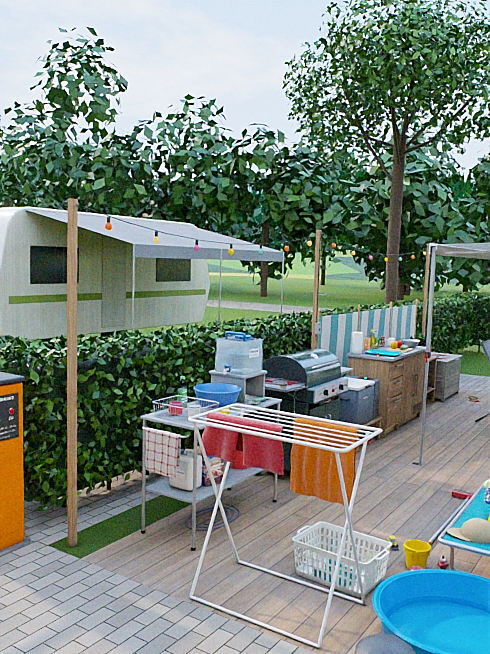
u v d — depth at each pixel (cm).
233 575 370.4
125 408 472.4
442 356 902.5
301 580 367.0
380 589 321.4
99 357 439.4
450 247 597.7
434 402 859.1
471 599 335.8
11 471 390.4
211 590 352.7
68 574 364.7
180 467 416.8
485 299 1343.6
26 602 333.3
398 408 699.1
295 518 456.2
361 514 467.0
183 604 337.2
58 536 413.8
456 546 342.2
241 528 436.2
